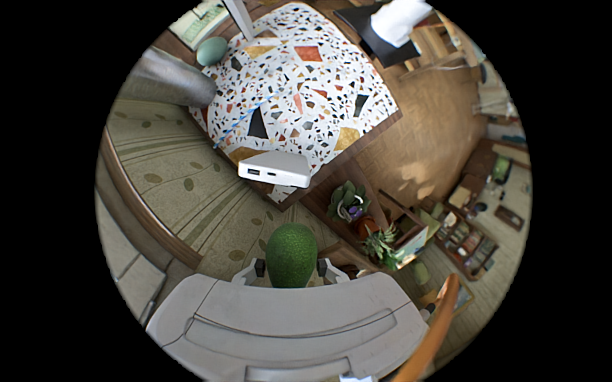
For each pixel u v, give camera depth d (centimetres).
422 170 115.0
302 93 16.8
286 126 19.6
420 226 60.2
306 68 14.1
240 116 17.1
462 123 77.6
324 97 17.5
